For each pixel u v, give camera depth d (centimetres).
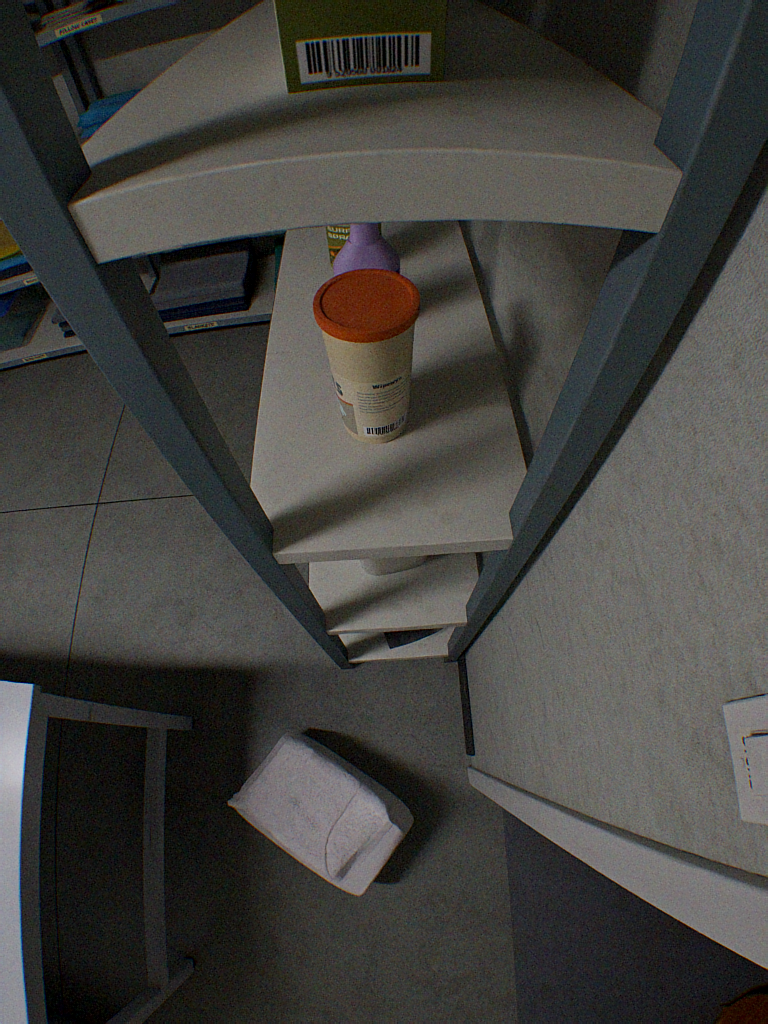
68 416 180.0
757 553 20.4
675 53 18.1
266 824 96.6
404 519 52.6
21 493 162.8
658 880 25.4
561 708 51.2
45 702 65.7
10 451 172.9
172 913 100.6
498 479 54.7
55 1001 82.9
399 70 19.4
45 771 116.9
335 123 16.9
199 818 113.7
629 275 21.7
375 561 83.8
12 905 46.3
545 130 16.6
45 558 149.9
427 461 56.0
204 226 17.4
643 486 32.1
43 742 63.3
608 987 89.1
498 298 67.1
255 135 16.7
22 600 142.5
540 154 15.4
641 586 33.1
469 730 117.5
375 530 52.1
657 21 18.2
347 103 18.3
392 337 41.4
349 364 44.2
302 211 17.4
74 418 179.2
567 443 34.4
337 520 52.7
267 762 109.0
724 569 23.2
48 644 135.6
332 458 56.4
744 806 19.2
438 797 117.0
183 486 162.1
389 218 18.0
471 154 15.5
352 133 16.2
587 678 43.7
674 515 28.2
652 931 95.6
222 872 107.0
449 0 43.3
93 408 181.2
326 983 93.3
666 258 19.4
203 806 115.3
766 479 19.5
